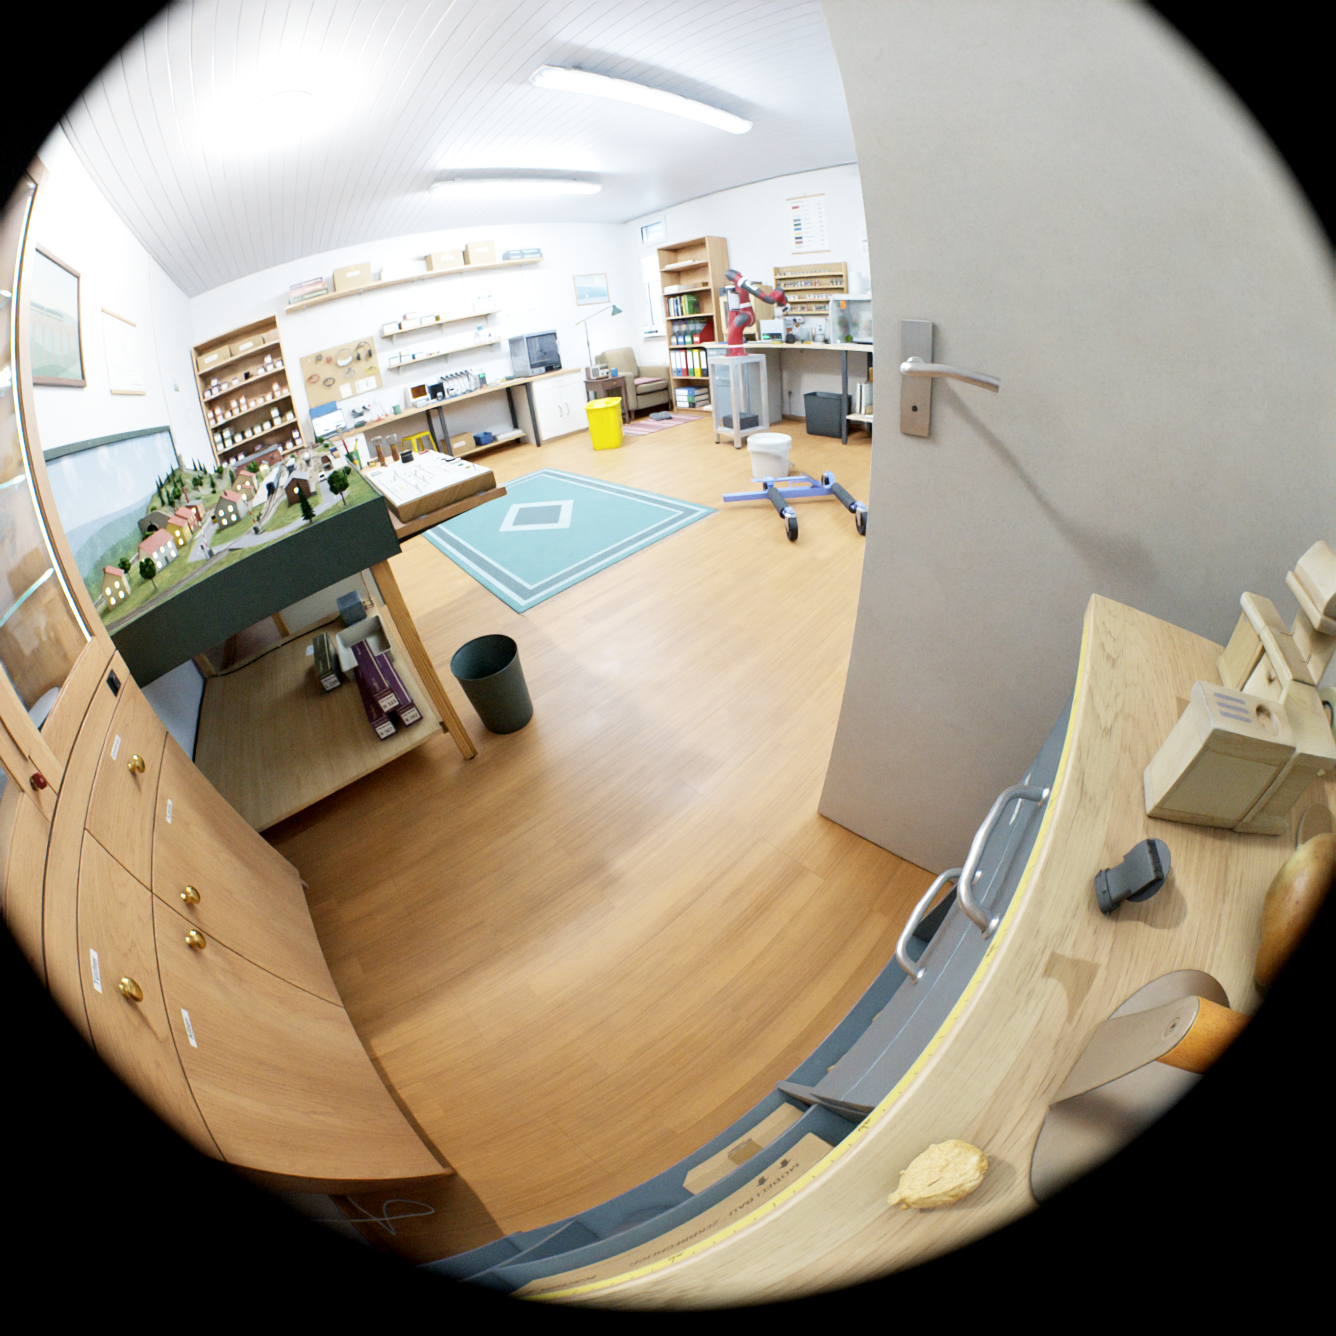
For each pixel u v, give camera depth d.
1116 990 0.062
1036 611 0.488
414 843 1.011
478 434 4.826
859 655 0.752
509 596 2.128
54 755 0.168
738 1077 0.482
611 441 4.329
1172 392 0.256
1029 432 0.420
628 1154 0.331
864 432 4.121
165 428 1.593
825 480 2.806
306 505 0.809
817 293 3.863
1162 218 0.165
